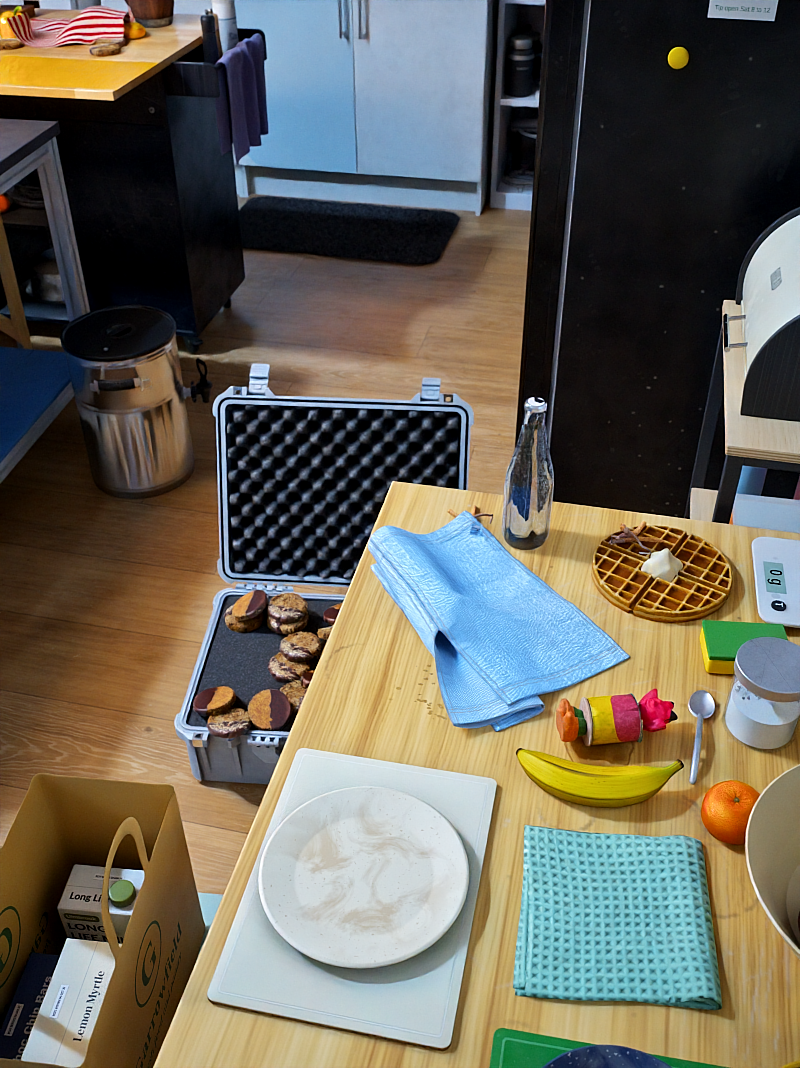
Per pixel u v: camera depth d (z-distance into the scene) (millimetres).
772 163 1721
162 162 2996
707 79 1667
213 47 2938
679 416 2040
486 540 1408
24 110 2990
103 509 2742
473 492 1509
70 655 2322
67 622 2405
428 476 2146
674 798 1086
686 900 979
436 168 4194
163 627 2391
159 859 1099
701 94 1682
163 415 2670
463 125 4068
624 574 1348
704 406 2015
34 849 1161
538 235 1886
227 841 1939
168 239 3141
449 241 4088
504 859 1030
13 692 2235
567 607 1310
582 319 1964
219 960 942
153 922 1090
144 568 2554
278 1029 898
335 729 1163
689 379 1988
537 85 4238
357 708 1187
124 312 2711
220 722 1932
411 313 3608
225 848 1927
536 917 974
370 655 1253
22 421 2642
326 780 1100
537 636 1262
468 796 1083
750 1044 884
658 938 956
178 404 2710
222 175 3334
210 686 2036
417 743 1147
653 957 941
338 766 1115
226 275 3484
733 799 1032
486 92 4034
